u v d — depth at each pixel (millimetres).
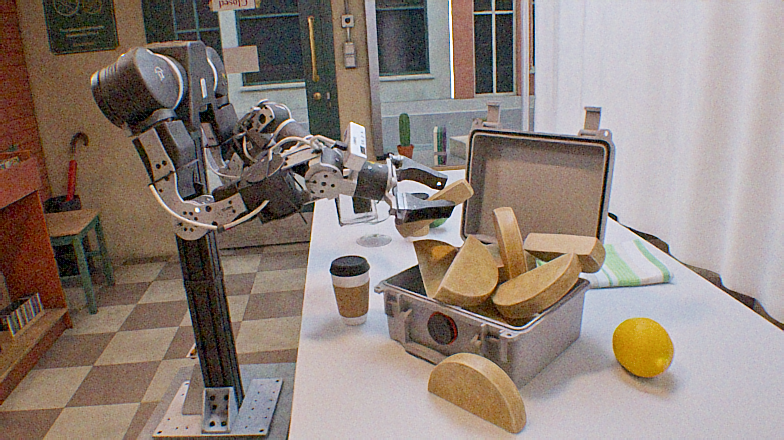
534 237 832
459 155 3213
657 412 646
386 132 7883
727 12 887
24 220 2383
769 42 798
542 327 716
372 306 970
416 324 806
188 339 2434
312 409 697
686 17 1016
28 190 2246
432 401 701
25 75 3037
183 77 895
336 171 787
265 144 1065
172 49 906
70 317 2557
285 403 1191
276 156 821
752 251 895
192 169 862
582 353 785
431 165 3059
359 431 652
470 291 754
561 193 865
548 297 711
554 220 877
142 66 775
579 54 1516
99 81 810
